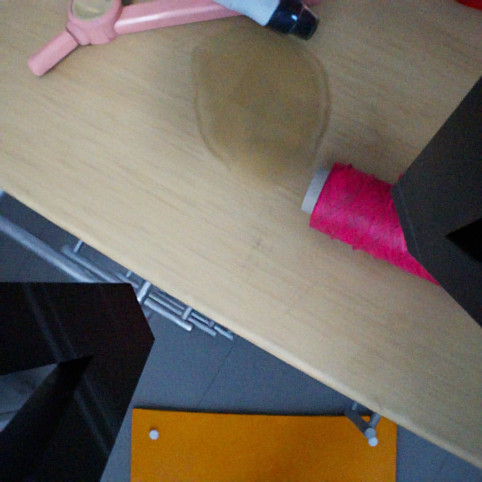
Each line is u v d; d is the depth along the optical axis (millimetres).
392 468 974
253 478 993
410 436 996
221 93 220
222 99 219
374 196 179
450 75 214
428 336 193
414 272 184
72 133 222
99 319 69
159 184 214
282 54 221
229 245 206
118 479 1025
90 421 59
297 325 198
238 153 213
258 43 223
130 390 70
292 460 995
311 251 203
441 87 213
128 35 230
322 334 196
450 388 188
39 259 1137
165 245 208
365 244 184
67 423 55
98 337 67
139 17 221
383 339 194
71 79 228
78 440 56
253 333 199
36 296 57
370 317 196
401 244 177
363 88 215
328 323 197
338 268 201
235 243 206
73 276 327
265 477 992
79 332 63
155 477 1008
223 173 213
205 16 224
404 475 981
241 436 1013
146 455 1019
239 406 1038
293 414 1026
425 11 221
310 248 203
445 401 187
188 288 204
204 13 222
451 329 192
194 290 204
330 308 198
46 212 217
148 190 214
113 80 226
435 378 189
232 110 218
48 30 235
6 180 221
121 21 221
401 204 72
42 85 229
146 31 230
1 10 241
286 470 992
